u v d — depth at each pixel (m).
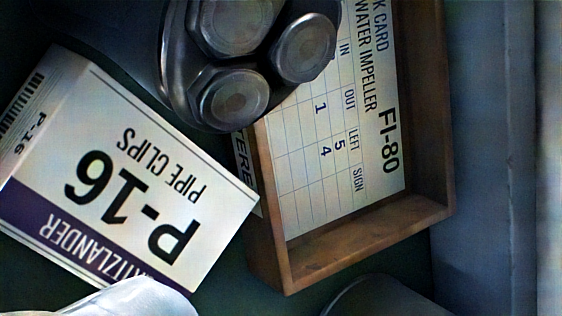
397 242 0.572
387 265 0.575
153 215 0.421
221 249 0.449
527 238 0.530
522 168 0.505
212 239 0.444
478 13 0.471
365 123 0.514
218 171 0.432
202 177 0.428
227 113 0.299
